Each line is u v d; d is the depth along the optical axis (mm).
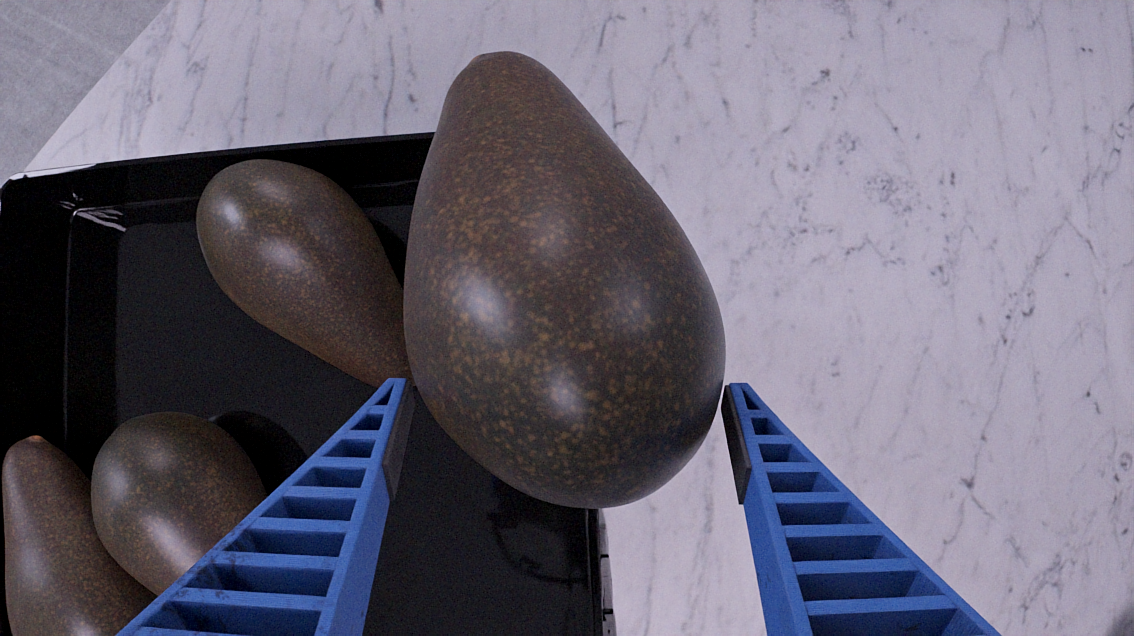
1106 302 561
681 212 576
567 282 128
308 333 286
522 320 126
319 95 593
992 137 577
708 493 553
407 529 319
